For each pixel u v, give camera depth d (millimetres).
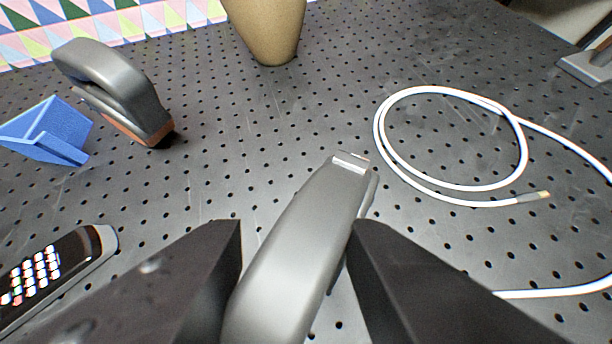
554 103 285
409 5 442
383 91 317
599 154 243
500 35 369
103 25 402
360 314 182
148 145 260
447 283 57
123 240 227
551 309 175
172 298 51
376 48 373
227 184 254
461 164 248
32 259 202
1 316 179
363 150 266
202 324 54
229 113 314
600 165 231
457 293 53
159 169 271
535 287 185
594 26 1144
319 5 466
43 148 242
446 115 286
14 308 181
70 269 195
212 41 419
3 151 305
